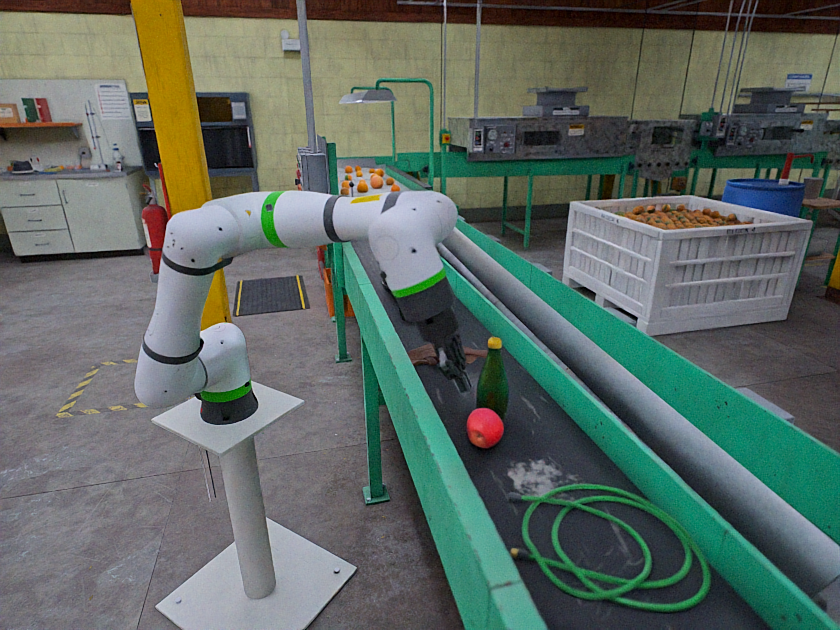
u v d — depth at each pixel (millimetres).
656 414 1256
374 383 1909
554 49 6561
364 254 2442
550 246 5914
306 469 2290
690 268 3475
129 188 5432
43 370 3188
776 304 3754
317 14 5781
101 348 3477
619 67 6848
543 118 5262
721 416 1091
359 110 6272
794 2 7144
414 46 6159
